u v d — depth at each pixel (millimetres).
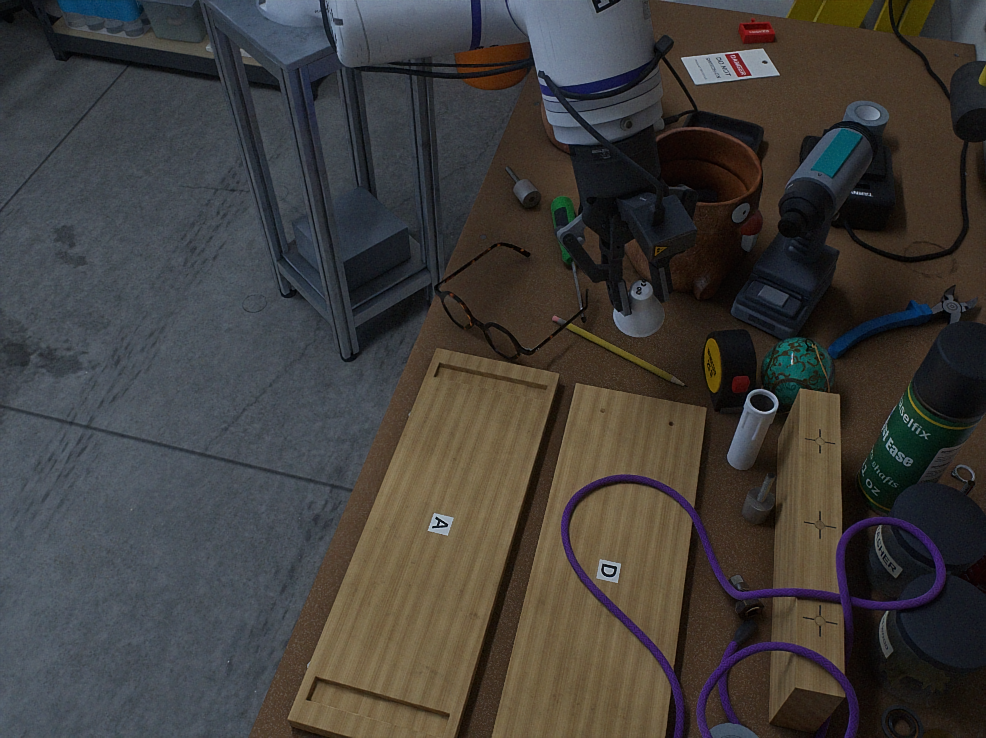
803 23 1458
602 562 865
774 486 937
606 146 707
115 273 2375
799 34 1439
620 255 839
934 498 815
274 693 809
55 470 2009
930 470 845
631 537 881
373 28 793
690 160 1105
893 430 846
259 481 1991
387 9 787
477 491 913
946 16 1659
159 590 1836
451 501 906
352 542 899
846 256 1139
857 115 1232
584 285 1110
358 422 2086
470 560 867
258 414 2100
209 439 2058
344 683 795
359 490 935
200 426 2080
